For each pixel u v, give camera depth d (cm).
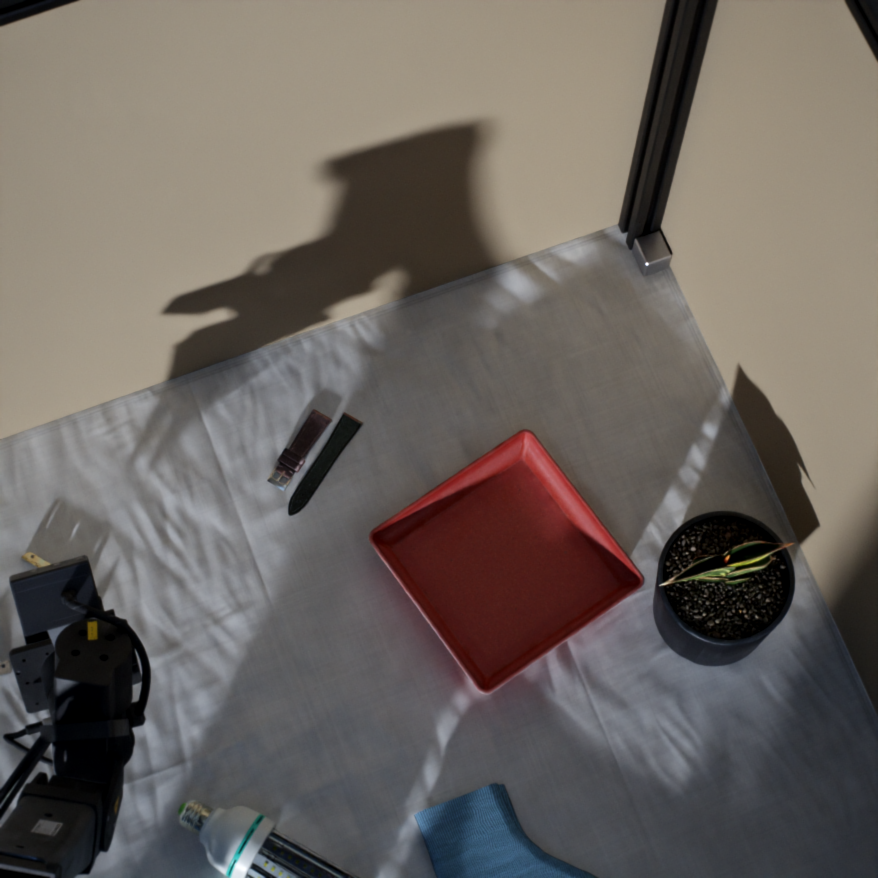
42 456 194.1
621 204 200.0
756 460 195.3
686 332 199.9
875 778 184.7
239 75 154.3
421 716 186.0
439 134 174.1
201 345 193.0
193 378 197.2
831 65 147.6
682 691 187.3
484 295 200.8
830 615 190.0
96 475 193.6
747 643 179.9
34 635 175.1
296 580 190.3
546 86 173.5
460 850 180.2
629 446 195.6
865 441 166.9
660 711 186.6
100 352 186.4
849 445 170.8
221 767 184.0
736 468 195.0
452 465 194.6
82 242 167.6
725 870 181.5
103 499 192.7
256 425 195.6
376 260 191.0
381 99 165.3
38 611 168.9
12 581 168.4
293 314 194.6
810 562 190.9
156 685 186.6
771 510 193.6
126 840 181.5
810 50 150.4
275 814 182.6
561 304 200.6
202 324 189.2
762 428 191.5
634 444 195.7
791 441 184.8
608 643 188.7
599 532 190.1
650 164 187.2
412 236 189.3
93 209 163.6
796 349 175.4
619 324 200.0
